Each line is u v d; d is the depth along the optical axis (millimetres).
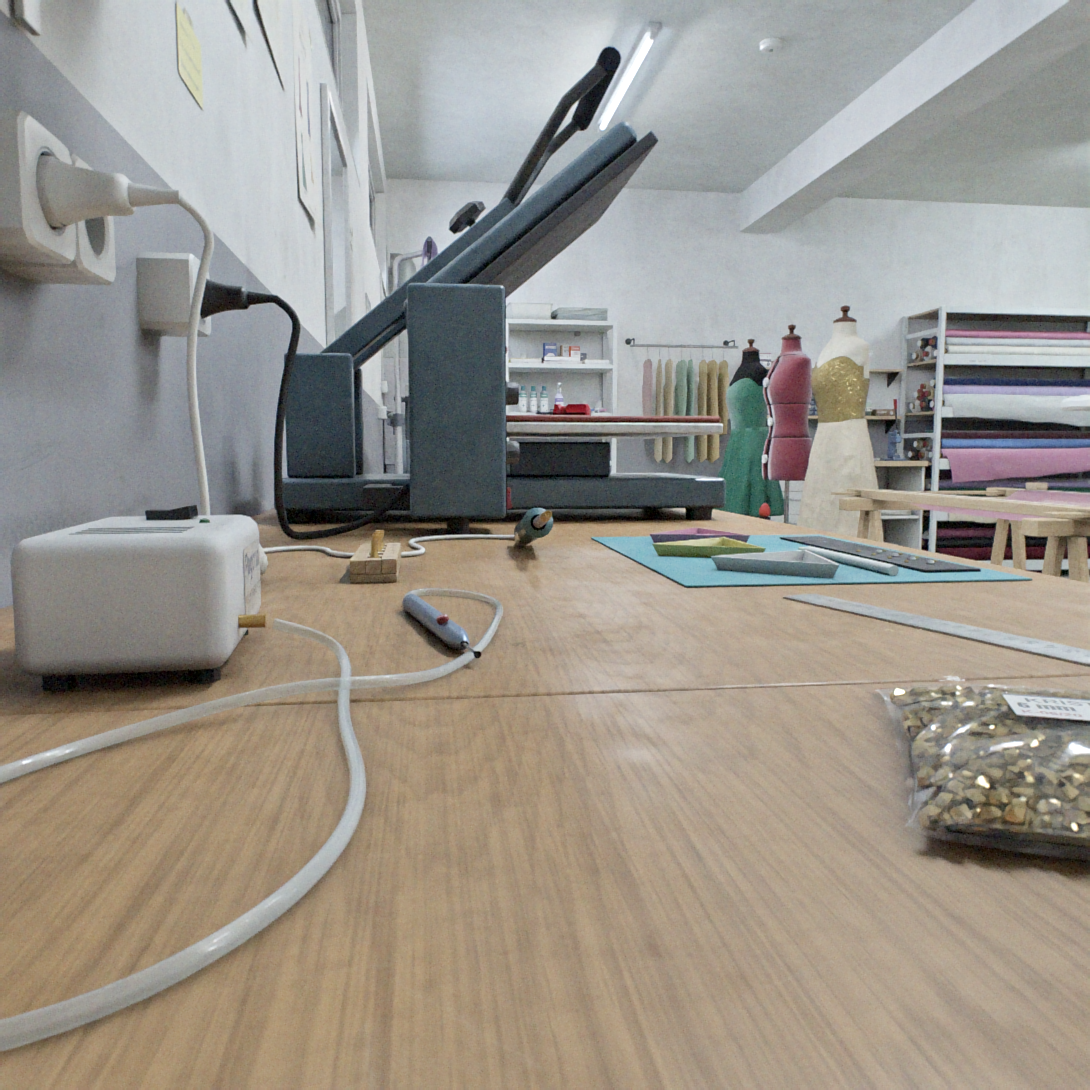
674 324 6733
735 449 5116
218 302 806
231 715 302
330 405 1141
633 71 4426
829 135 5232
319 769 251
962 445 6645
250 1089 125
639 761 258
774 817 218
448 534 957
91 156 672
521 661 381
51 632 322
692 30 4121
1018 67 3861
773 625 461
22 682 345
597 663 378
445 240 6444
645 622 469
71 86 635
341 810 222
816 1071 129
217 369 1074
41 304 580
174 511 405
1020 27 3558
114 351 717
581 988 148
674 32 4141
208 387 1028
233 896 179
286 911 173
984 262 7021
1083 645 414
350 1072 128
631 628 453
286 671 363
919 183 6453
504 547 840
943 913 173
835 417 3943
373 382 4407
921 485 6581
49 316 593
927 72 4214
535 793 233
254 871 190
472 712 306
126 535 331
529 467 1219
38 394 574
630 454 6786
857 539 922
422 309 902
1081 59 4420
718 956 158
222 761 257
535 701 320
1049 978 151
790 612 499
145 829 211
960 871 190
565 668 369
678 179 6366
